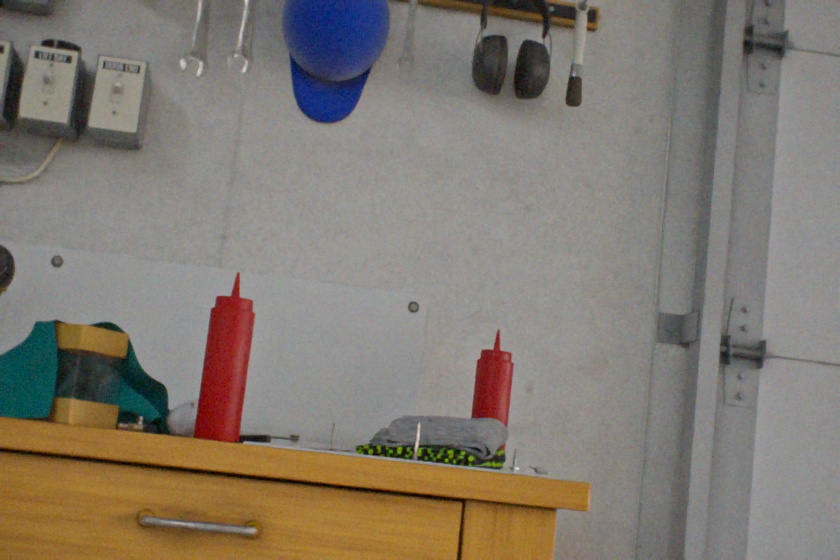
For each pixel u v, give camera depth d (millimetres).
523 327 2022
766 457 1992
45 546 1416
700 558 1916
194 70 2005
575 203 2064
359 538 1466
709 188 2018
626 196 2078
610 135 2089
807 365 2022
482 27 1998
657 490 2016
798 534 1983
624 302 2052
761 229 2043
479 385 1789
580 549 1985
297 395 1871
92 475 1434
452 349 2001
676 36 2123
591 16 2089
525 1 2076
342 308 1899
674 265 2073
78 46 1916
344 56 1957
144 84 1890
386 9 1987
